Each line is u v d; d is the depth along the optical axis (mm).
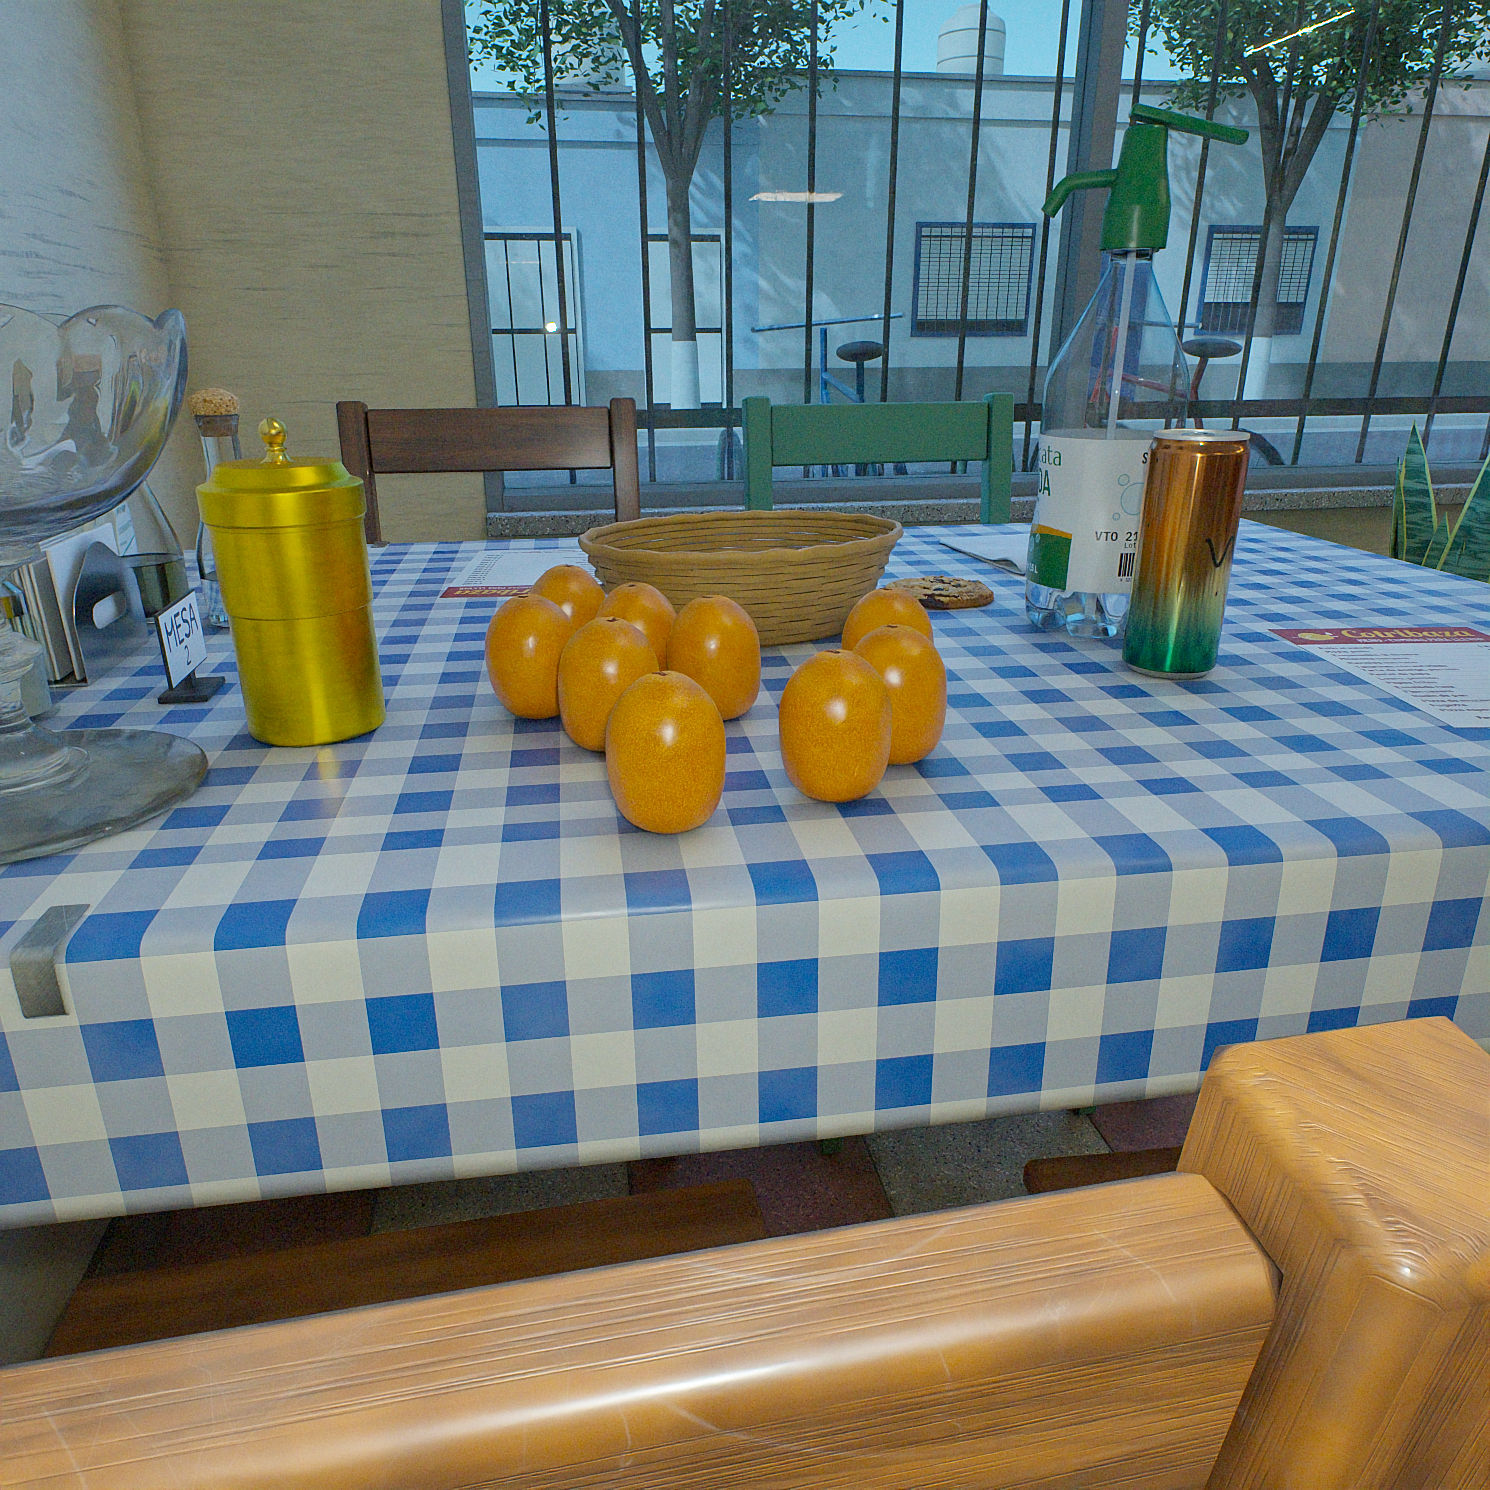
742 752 554
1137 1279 104
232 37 1388
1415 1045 120
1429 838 460
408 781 521
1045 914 438
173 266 1468
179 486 1461
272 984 395
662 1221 651
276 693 552
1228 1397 111
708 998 426
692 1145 445
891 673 508
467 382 1583
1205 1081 120
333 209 1476
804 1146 1349
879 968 433
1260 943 459
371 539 1399
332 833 466
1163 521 637
